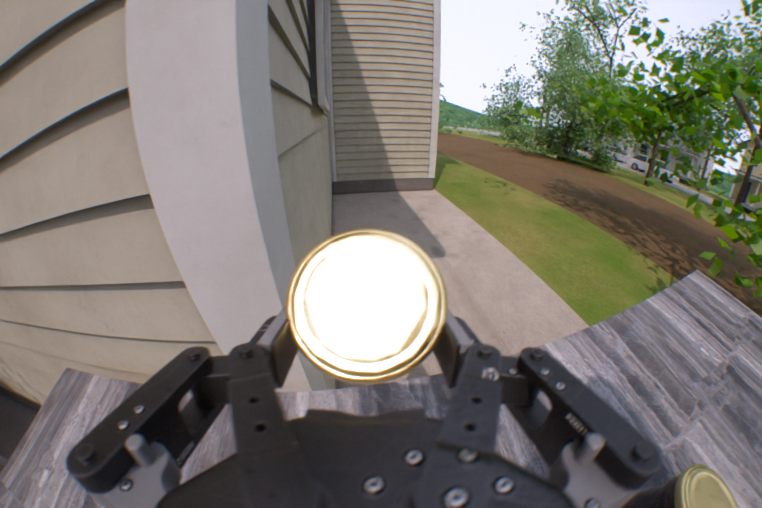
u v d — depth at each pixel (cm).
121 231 20.3
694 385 17.6
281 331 9.2
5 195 12.2
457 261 203.8
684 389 18.0
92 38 9.9
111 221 19.6
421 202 336.4
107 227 19.7
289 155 45.0
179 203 19.3
